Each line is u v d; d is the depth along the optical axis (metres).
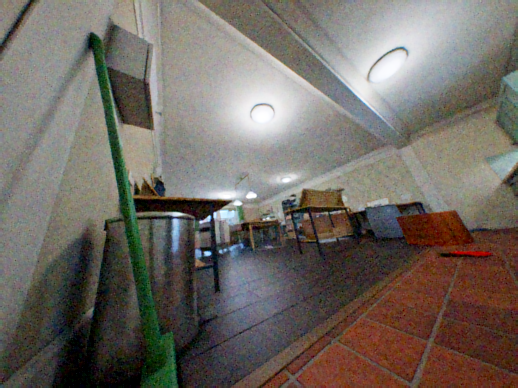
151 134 1.895
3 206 0.214
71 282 0.385
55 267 0.328
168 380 0.239
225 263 1.749
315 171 4.413
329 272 0.985
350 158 3.791
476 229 2.214
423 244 1.590
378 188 3.469
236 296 0.756
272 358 0.359
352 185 3.962
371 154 3.585
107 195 0.594
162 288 0.414
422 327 0.409
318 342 0.395
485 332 0.370
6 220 0.218
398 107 2.232
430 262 0.966
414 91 1.978
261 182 4.861
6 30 0.216
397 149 3.200
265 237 7.031
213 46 1.293
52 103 0.296
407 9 1.193
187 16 1.105
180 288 0.450
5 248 0.218
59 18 0.306
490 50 1.569
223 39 1.255
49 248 0.309
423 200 2.852
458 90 2.039
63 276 0.354
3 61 0.208
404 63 1.607
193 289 0.502
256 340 0.428
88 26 0.410
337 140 2.926
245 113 2.040
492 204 2.244
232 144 2.695
